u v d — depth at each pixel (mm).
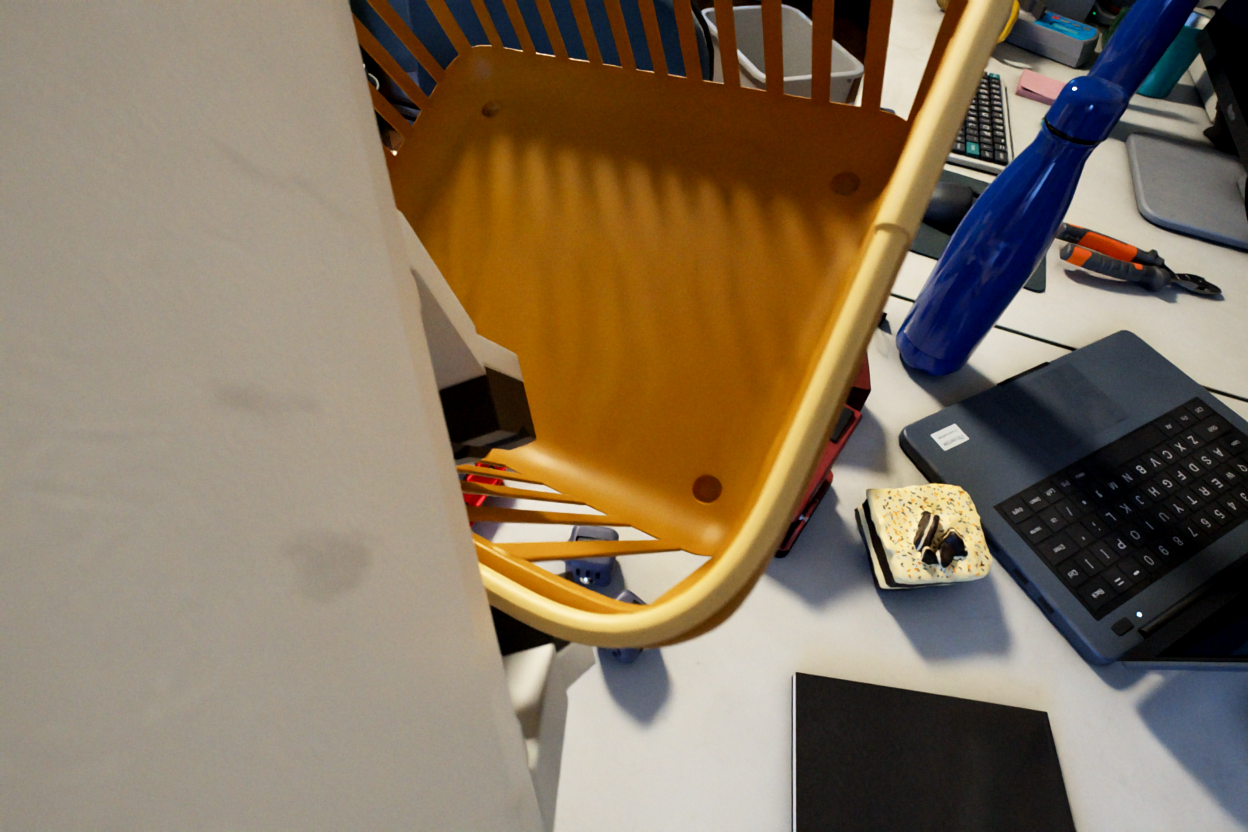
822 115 158
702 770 391
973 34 70
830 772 388
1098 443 560
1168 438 571
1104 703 439
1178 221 794
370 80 655
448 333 83
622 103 183
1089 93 408
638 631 62
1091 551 492
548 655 82
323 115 50
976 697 433
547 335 170
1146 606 469
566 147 186
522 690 78
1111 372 616
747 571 61
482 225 187
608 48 672
